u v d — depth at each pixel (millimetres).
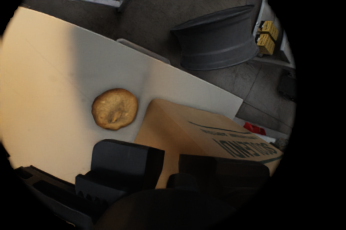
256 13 1191
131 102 253
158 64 259
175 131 181
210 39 740
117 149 65
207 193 59
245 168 53
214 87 325
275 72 1831
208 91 323
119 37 1011
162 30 1095
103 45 218
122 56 233
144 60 248
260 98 1886
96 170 66
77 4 849
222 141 178
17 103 201
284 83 1894
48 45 192
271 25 904
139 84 260
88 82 230
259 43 975
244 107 1807
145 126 265
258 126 1789
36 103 212
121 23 982
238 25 673
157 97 283
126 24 995
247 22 688
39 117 221
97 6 894
